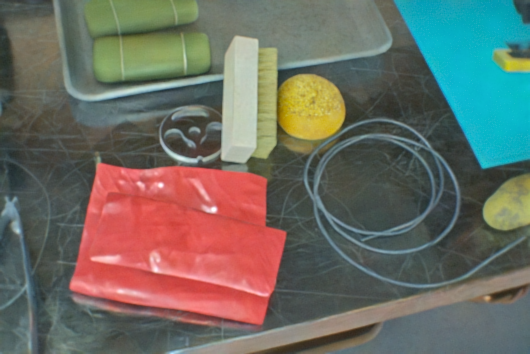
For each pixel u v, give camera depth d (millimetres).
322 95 779
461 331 1064
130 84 820
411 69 857
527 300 1097
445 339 1056
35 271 686
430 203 746
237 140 731
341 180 763
